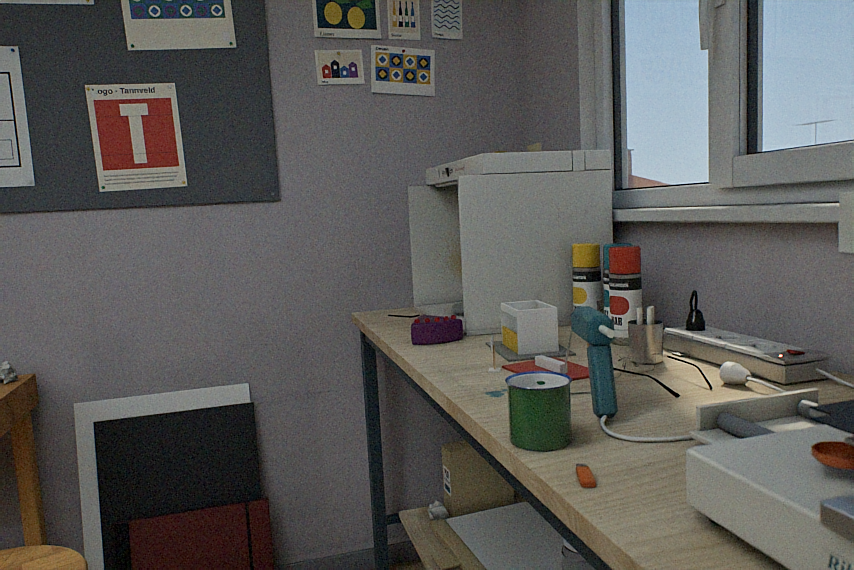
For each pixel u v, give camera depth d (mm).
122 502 1932
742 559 543
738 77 1308
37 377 1891
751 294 1269
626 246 1367
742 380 1020
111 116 1867
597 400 893
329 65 2031
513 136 2221
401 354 1393
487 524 1904
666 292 1528
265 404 2078
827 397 955
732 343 1155
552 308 1312
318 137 2044
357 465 2181
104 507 1919
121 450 1940
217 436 2013
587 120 1854
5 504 1900
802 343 1161
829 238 1089
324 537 2173
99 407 1937
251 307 2037
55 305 1886
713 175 1377
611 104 1813
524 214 1559
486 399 1034
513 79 2202
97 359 1930
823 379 1046
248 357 2050
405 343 1507
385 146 2105
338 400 2142
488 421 927
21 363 1876
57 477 1931
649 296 1595
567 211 1589
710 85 1395
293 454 2118
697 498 598
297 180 2039
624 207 1748
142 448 1956
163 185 1922
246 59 1953
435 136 2147
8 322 1857
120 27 1853
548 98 2024
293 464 2121
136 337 1954
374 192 2109
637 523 613
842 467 518
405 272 2163
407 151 2126
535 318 1308
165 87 1899
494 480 2035
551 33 1970
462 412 988
